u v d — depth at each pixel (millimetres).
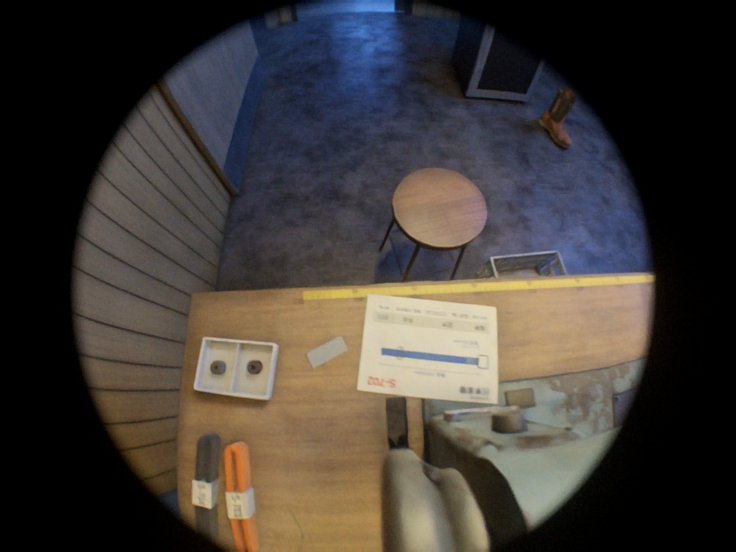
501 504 126
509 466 135
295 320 406
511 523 111
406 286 421
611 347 378
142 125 730
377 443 348
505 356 381
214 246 1243
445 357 383
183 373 382
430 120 1578
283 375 380
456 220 757
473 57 1410
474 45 1358
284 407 366
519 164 1454
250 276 1256
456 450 222
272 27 2098
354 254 1282
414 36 1962
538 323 396
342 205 1376
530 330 393
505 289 415
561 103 1325
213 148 1134
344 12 2187
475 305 407
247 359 385
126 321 705
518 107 1632
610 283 414
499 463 139
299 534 309
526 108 1631
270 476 335
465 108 1618
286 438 352
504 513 121
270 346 391
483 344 387
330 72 1777
